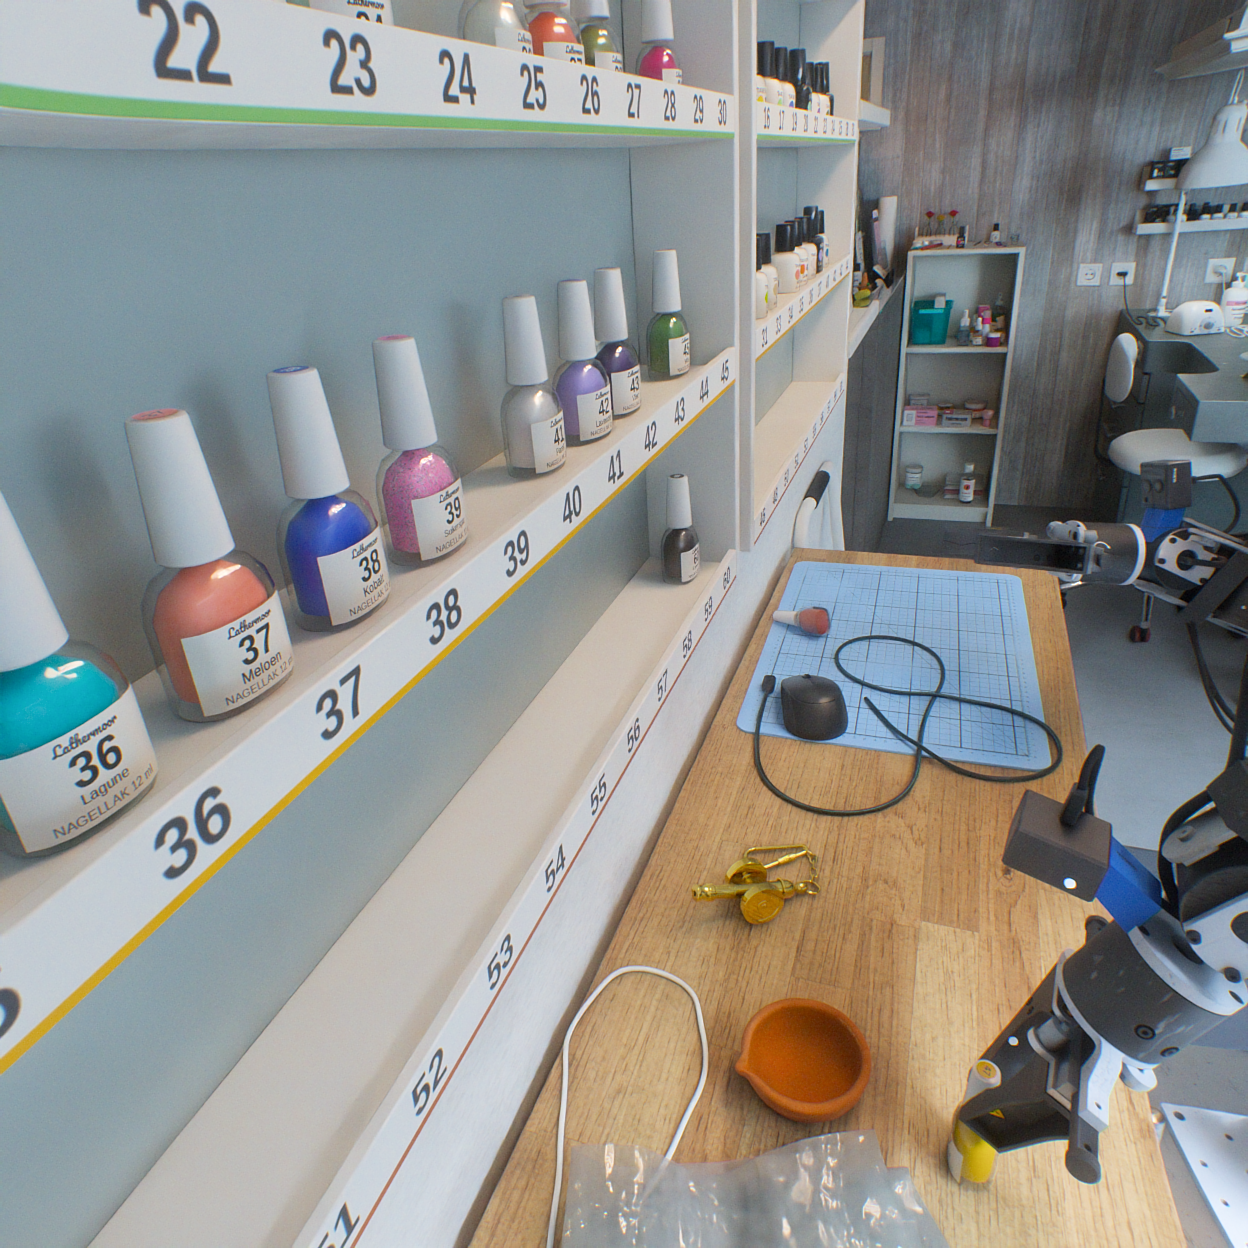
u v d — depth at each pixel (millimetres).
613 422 495
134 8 161
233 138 225
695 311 608
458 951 353
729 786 840
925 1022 600
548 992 606
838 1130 537
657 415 463
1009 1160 514
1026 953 645
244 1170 279
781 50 795
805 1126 540
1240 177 2555
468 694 446
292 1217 265
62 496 232
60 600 234
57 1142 250
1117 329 3408
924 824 776
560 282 435
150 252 250
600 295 481
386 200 348
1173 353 2819
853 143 1083
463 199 399
